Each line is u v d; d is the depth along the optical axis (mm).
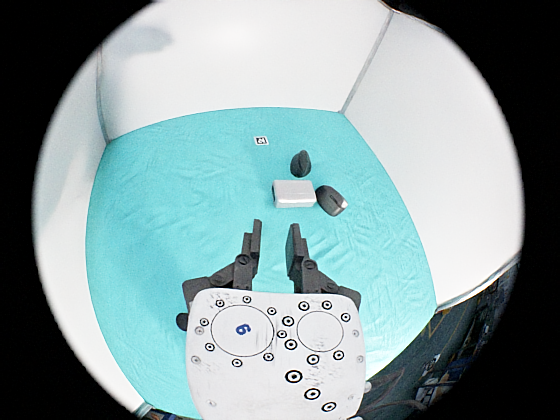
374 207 676
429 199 595
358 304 115
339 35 463
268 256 505
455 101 260
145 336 306
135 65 296
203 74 548
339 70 689
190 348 64
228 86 655
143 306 350
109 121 455
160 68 409
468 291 326
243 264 126
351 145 832
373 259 569
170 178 544
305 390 51
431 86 356
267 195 592
